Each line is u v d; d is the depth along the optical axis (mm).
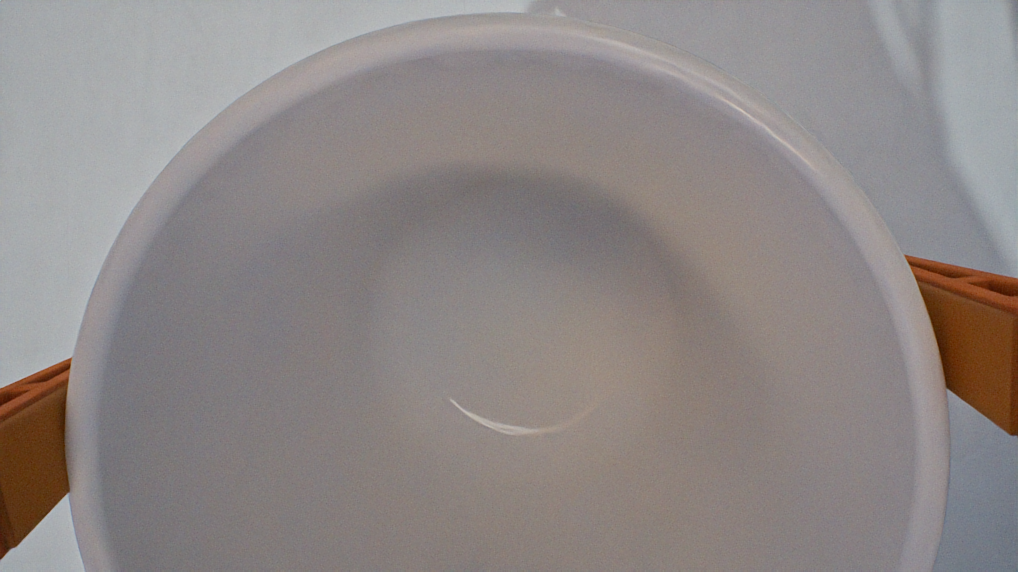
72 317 386
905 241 352
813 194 78
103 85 371
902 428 81
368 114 95
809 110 348
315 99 79
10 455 72
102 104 372
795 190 82
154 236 79
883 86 345
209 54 365
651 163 118
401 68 79
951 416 360
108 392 82
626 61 75
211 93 368
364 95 86
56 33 370
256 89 77
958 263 351
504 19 75
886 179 349
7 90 375
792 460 110
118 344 82
